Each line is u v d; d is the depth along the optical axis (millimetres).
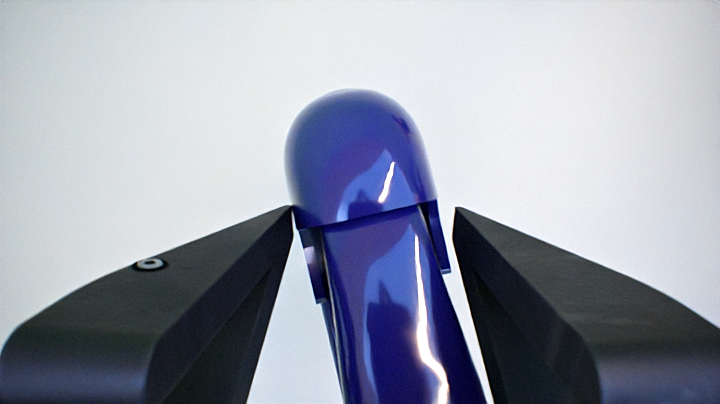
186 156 290
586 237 268
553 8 282
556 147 274
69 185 294
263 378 274
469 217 133
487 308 122
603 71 276
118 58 299
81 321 77
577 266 100
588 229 268
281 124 287
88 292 86
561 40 279
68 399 71
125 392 71
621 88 274
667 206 266
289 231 144
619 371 70
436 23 286
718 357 71
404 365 123
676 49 274
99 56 300
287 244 143
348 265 129
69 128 297
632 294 87
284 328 275
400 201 131
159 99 295
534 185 273
